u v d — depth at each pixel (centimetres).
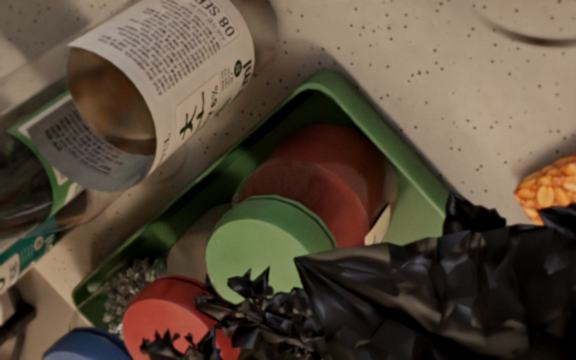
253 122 48.7
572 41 39.9
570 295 7.9
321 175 42.8
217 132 50.0
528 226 20.9
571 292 7.9
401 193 46.8
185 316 44.2
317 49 45.2
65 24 50.7
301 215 40.2
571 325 7.9
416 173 44.3
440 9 41.7
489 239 8.1
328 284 8.5
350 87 44.6
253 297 16.0
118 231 56.5
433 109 44.2
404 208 47.1
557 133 42.2
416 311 8.1
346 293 8.4
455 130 44.2
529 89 41.8
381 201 44.2
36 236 51.8
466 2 41.1
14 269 50.7
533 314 7.9
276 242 39.8
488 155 44.1
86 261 59.0
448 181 45.7
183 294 44.5
